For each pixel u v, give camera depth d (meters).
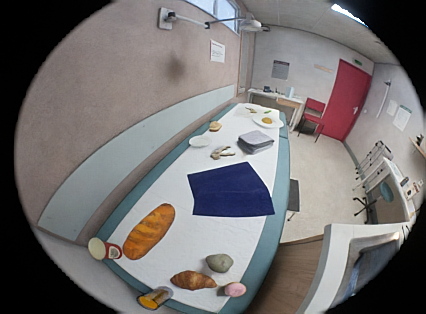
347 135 1.970
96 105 0.241
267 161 0.637
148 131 0.509
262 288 0.212
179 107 0.652
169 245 0.301
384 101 0.641
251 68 1.907
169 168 0.580
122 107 0.345
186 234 0.343
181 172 0.564
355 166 1.518
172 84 0.531
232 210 0.423
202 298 0.143
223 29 0.593
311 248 0.198
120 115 0.351
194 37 0.440
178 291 0.157
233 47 0.914
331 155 1.755
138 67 0.310
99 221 0.308
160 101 0.516
